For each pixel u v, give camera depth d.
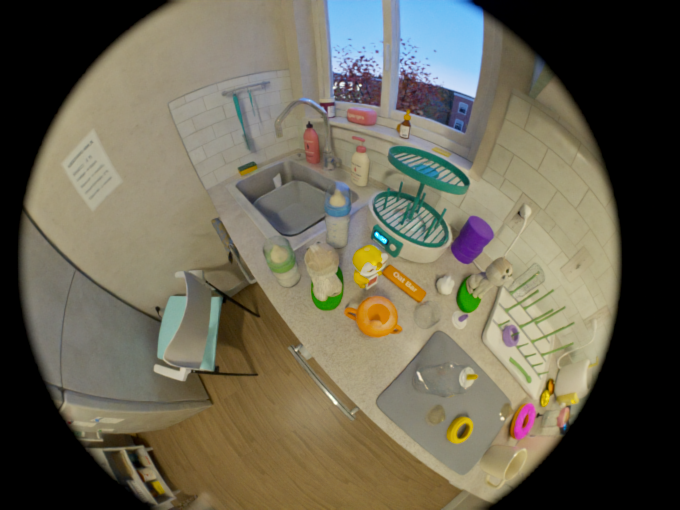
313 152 0.716
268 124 0.715
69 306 0.211
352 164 0.584
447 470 0.116
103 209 0.376
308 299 0.389
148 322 0.804
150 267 0.735
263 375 1.025
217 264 1.104
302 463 0.633
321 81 0.578
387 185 0.633
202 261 1.000
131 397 0.321
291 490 0.475
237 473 0.529
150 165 0.466
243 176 0.762
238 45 0.312
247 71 0.444
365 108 0.508
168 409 0.478
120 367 0.373
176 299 0.891
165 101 0.329
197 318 0.622
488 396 0.195
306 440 0.746
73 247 0.283
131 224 0.536
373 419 0.232
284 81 0.572
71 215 0.228
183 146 0.528
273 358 1.097
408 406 0.233
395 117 0.520
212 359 0.710
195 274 0.775
